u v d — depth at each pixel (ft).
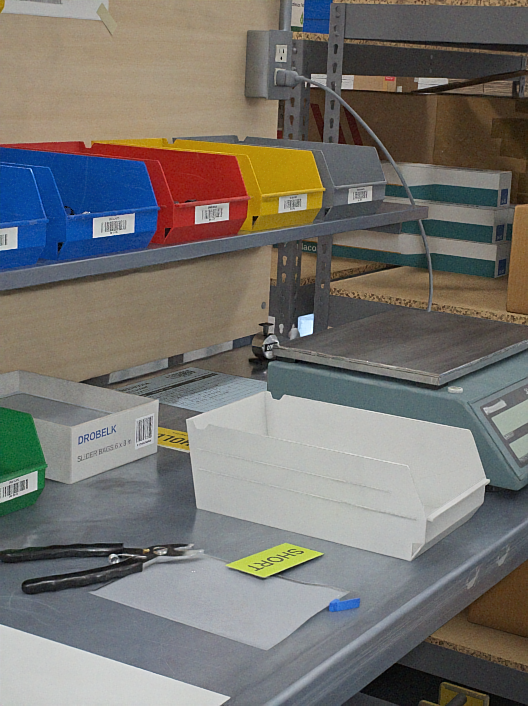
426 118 10.730
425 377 5.205
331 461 4.500
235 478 4.719
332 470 4.506
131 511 4.775
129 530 4.584
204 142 6.523
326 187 6.306
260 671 3.573
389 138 10.945
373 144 11.037
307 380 5.469
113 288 6.593
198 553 4.339
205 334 7.358
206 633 3.793
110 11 6.245
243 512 4.737
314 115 11.309
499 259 10.034
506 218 10.123
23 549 4.274
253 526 4.680
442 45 10.363
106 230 4.881
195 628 3.822
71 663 3.561
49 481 5.064
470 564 4.437
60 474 5.055
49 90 5.972
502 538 4.683
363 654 3.810
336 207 6.352
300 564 4.347
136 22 6.421
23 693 3.383
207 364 7.119
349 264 10.359
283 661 3.639
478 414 5.094
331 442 5.120
